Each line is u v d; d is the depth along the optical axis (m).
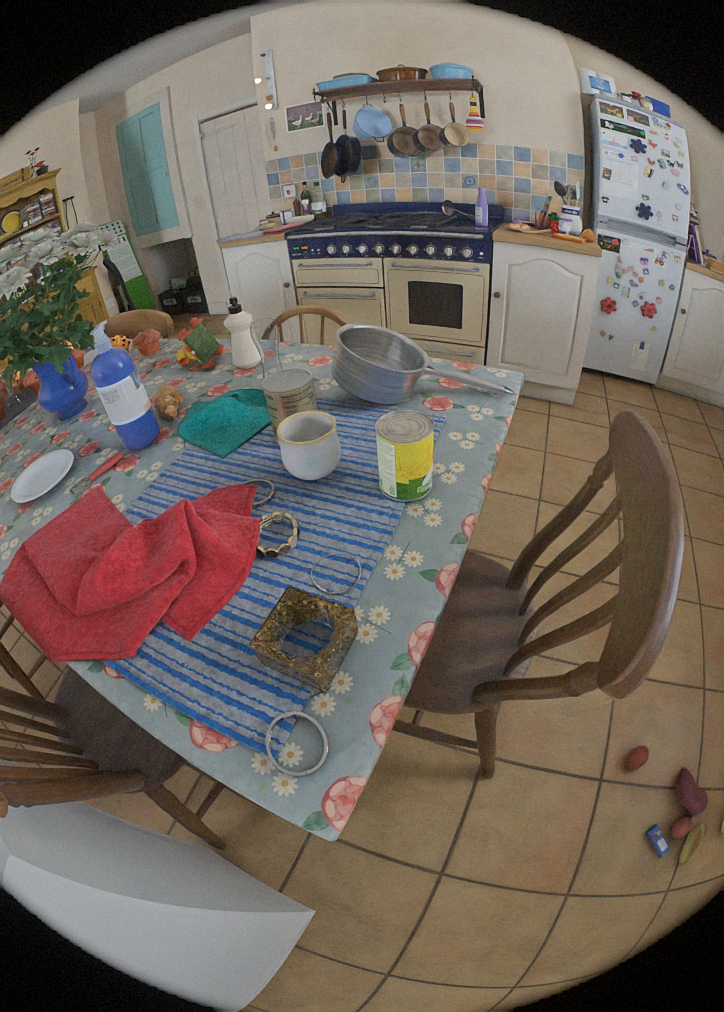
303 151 2.041
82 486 0.685
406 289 1.984
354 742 0.361
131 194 3.007
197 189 2.864
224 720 0.377
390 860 0.792
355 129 1.728
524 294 1.765
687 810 0.710
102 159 2.720
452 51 1.228
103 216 3.199
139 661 0.427
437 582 0.486
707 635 1.092
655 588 0.345
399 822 0.864
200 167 2.671
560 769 0.906
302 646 0.435
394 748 1.011
